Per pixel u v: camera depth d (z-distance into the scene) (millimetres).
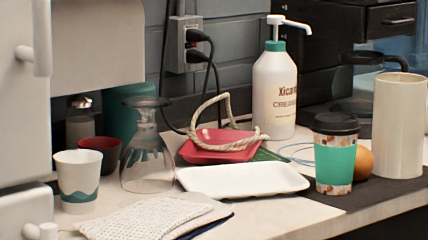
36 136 1247
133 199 1746
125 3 1766
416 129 1853
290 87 2104
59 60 1685
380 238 2384
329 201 1741
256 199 1752
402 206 1799
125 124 1954
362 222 1729
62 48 1684
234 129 2217
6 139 1219
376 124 1874
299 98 2234
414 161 1868
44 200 1274
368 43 2631
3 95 1204
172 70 2154
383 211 1764
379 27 2092
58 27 1671
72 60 1703
